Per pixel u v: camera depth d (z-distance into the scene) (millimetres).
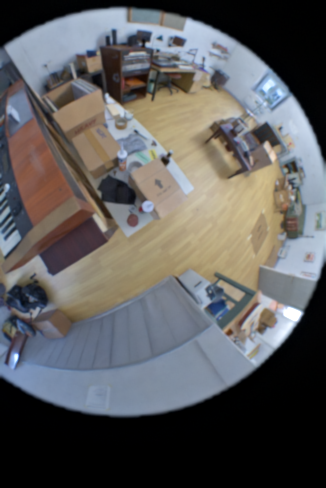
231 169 1572
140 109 1643
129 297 1431
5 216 300
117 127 802
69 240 405
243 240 1481
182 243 1486
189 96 1705
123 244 1486
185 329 582
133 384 232
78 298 1424
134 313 1118
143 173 628
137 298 1373
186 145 1591
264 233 1479
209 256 1469
